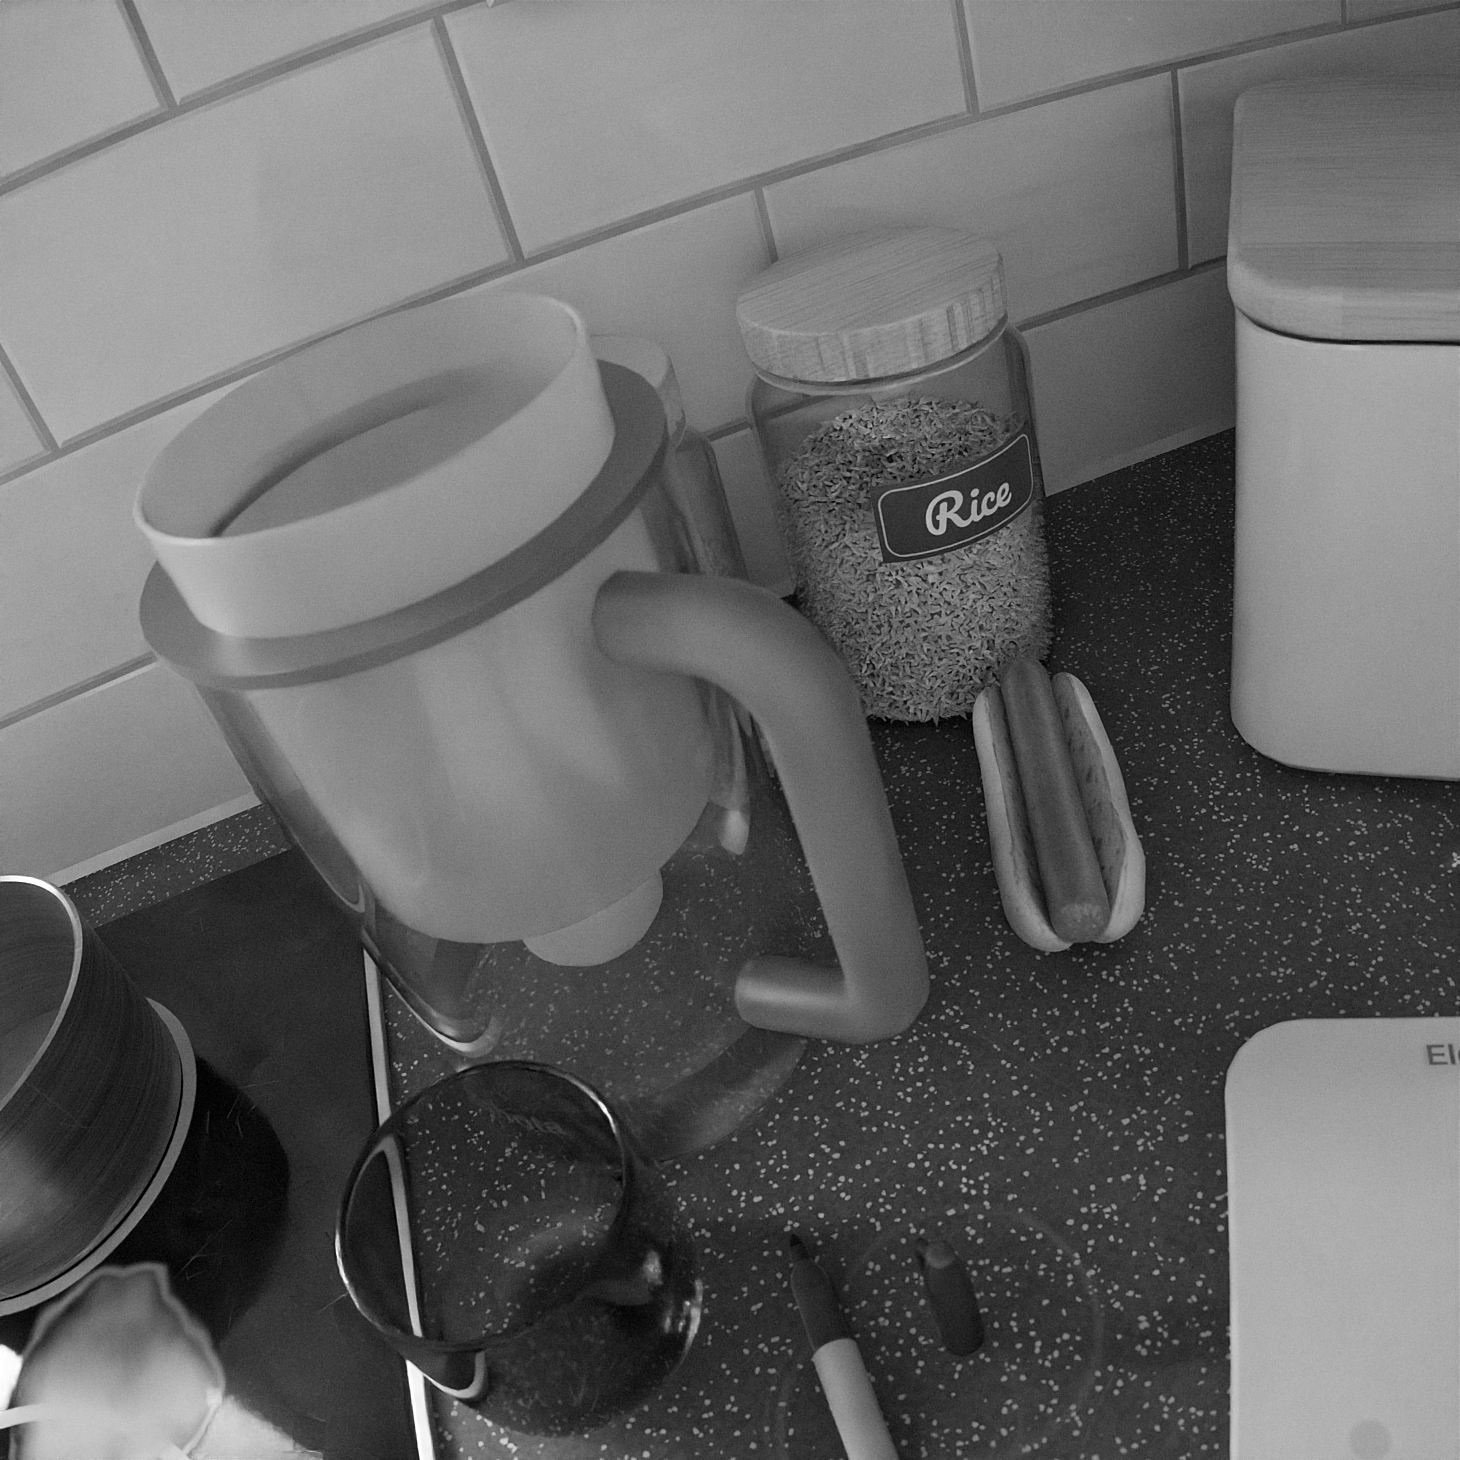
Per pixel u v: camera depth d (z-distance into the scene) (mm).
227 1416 317
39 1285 364
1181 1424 268
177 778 533
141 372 428
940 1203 331
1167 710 457
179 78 374
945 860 428
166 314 419
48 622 471
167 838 545
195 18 364
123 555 466
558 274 458
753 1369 306
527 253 450
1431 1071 299
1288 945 365
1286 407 326
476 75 406
